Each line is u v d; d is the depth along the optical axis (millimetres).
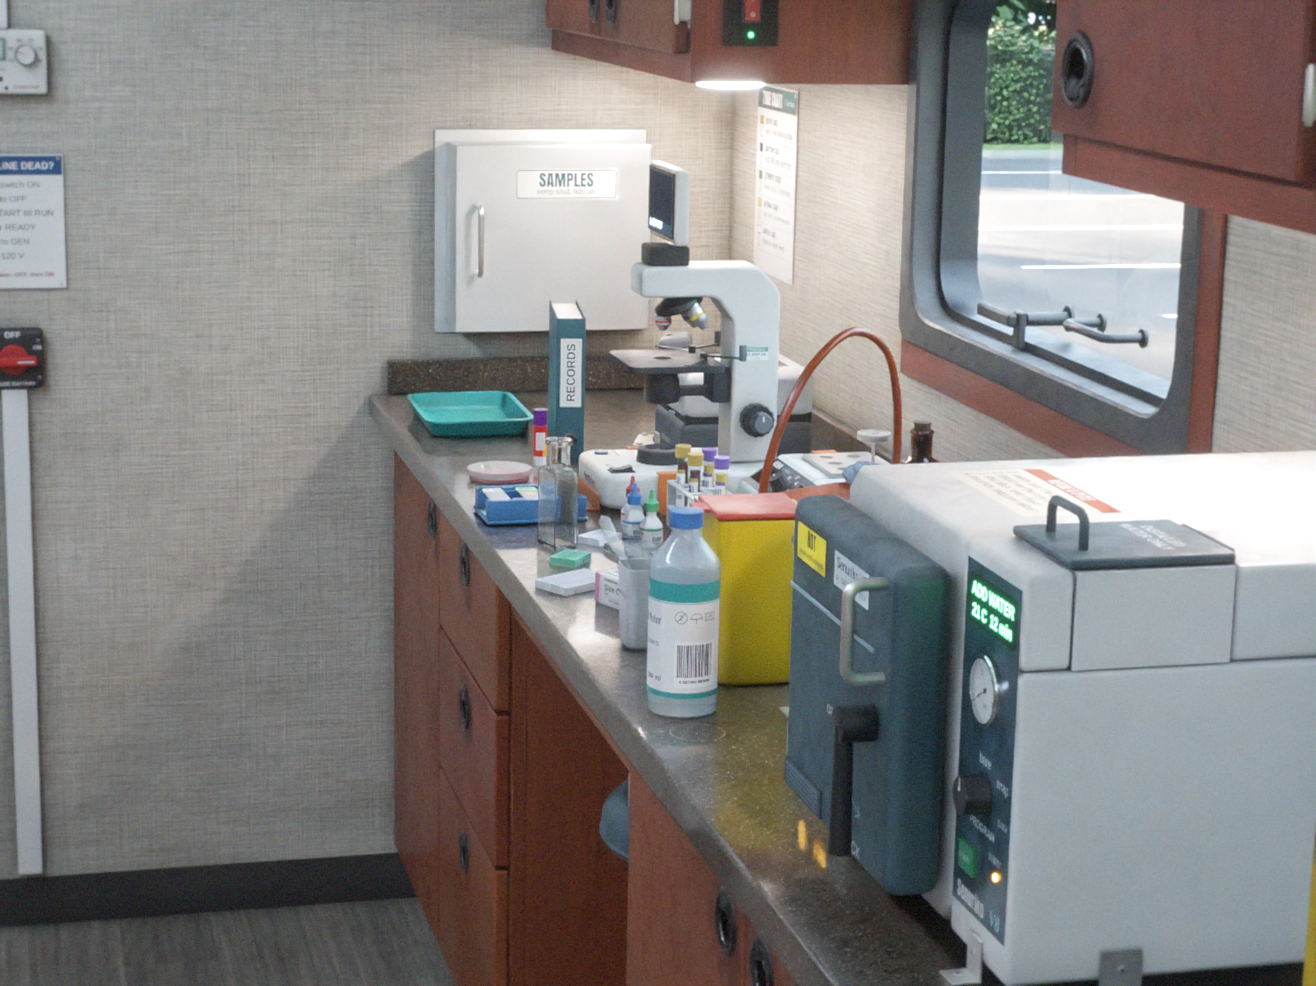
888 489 2112
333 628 4385
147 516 4267
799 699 2189
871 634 1999
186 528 4287
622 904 3543
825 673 2116
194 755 4372
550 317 3894
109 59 4098
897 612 1946
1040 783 1862
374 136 4227
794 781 2204
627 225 4247
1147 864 1897
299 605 4362
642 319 4287
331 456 4321
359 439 4327
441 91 4238
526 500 3385
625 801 3166
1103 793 1876
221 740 4378
